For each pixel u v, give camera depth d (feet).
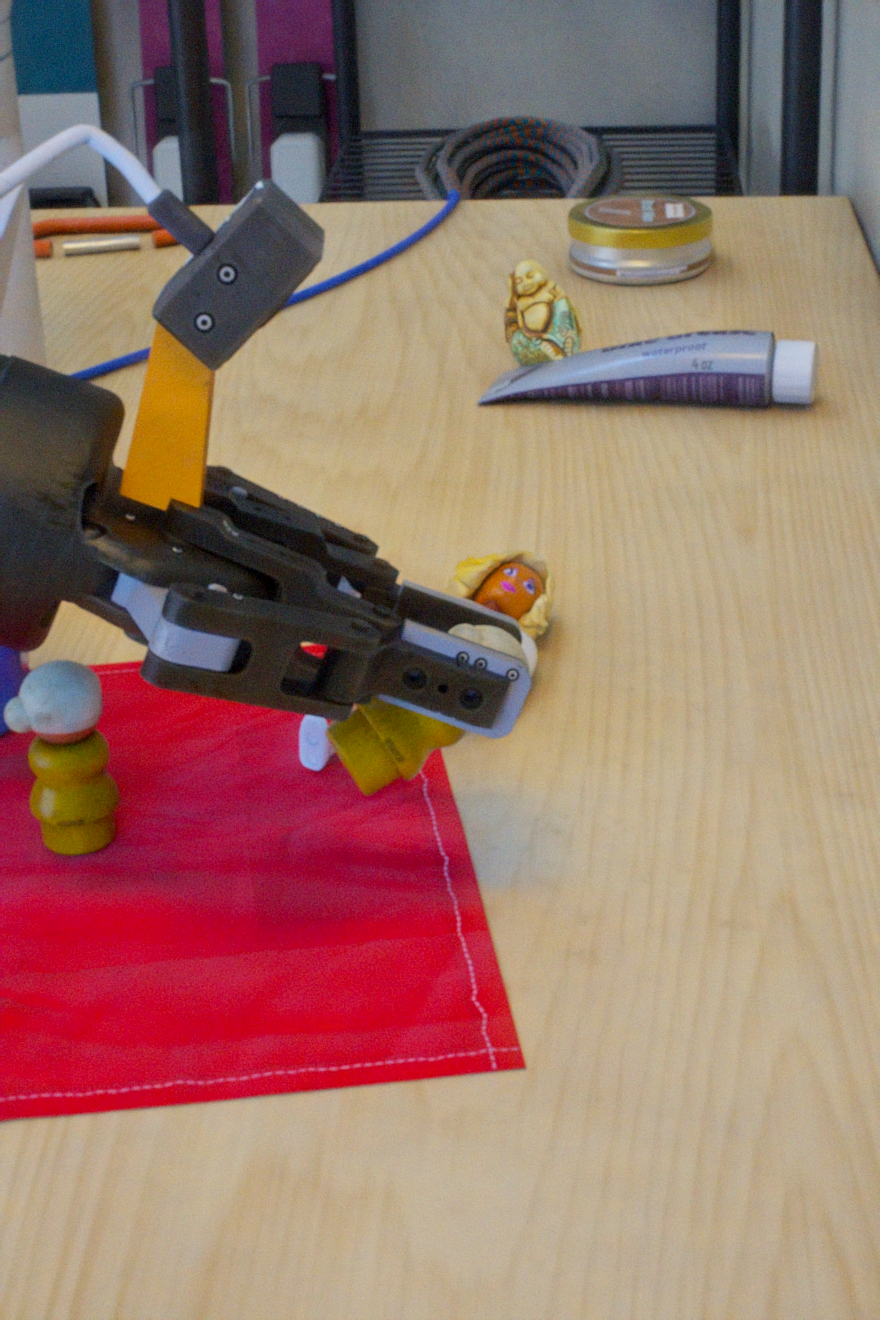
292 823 2.238
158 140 8.313
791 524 2.885
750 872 2.129
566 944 2.032
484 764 2.342
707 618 2.640
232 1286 1.638
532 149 6.583
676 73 8.463
